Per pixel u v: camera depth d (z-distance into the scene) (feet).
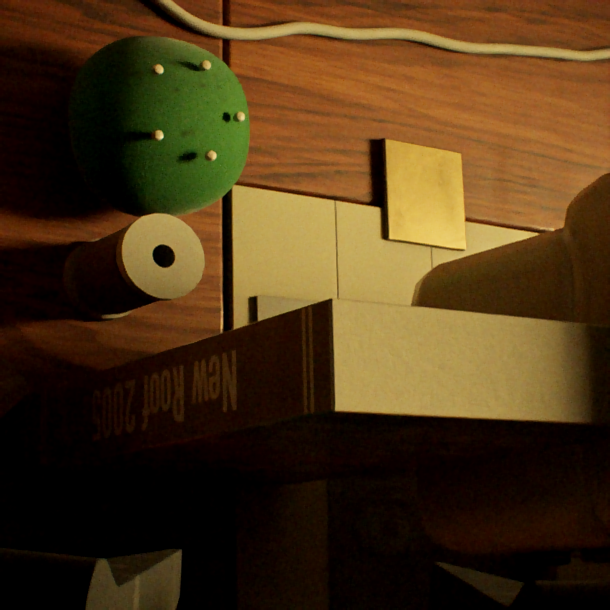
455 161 1.997
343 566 1.769
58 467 1.469
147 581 0.788
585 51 2.194
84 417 1.409
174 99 1.601
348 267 1.866
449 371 1.108
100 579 0.673
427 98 2.010
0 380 1.260
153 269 1.549
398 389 1.080
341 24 1.951
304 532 1.748
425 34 2.010
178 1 1.811
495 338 1.138
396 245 1.917
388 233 1.906
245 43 1.856
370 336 1.076
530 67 2.139
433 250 1.951
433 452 1.374
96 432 1.382
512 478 1.420
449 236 1.963
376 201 1.923
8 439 1.569
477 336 1.129
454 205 1.979
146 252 1.548
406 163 1.947
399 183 1.933
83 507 1.602
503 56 2.112
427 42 2.017
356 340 1.069
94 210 1.686
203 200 1.658
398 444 1.290
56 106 1.685
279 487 1.742
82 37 1.723
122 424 1.336
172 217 1.575
